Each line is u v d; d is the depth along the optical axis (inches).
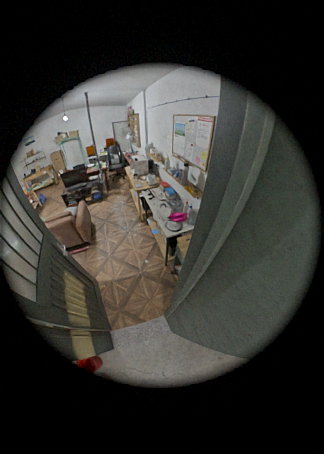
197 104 35.07
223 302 6.66
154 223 96.13
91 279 60.34
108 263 79.25
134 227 102.44
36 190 169.21
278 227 2.95
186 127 46.56
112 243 90.95
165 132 66.50
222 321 7.01
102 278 71.61
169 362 39.91
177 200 71.84
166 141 69.33
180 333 26.02
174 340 48.19
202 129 38.69
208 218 6.53
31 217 25.87
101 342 37.15
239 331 5.25
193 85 30.97
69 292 34.19
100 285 68.31
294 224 2.40
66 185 110.80
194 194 50.72
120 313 57.69
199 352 42.65
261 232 3.63
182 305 16.61
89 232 85.89
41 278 22.52
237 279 5.24
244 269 4.72
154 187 87.32
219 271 6.60
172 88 42.22
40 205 128.09
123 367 36.94
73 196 119.70
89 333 33.18
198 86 29.41
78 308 34.51
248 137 2.57
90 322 35.90
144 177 92.54
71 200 121.58
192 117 40.46
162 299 63.89
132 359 40.63
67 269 39.65
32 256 22.69
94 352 28.42
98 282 69.56
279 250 3.01
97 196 128.47
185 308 15.46
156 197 76.96
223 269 6.21
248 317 4.58
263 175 3.02
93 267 76.57
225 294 6.36
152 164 102.73
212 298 7.92
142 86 61.46
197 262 7.86
